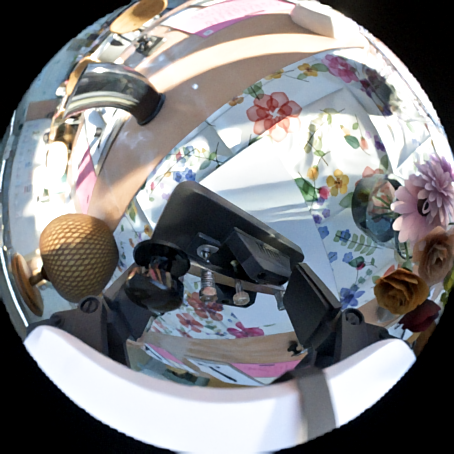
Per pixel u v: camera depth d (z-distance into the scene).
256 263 0.071
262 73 0.111
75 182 0.369
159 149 0.187
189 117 0.158
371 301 0.129
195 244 0.084
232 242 0.082
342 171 0.116
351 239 0.129
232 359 0.298
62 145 0.580
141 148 0.199
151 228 0.233
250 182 0.151
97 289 0.210
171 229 0.080
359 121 0.088
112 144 0.225
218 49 0.109
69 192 0.447
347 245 0.133
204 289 0.062
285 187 0.140
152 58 0.138
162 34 0.107
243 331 0.232
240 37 0.091
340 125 0.101
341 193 0.123
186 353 0.399
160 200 0.208
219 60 0.118
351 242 0.130
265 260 0.077
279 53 0.090
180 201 0.071
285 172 0.135
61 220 0.167
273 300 0.181
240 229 0.085
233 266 0.094
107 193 0.269
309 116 0.112
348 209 0.124
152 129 0.182
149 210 0.223
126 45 0.281
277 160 0.135
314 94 0.100
